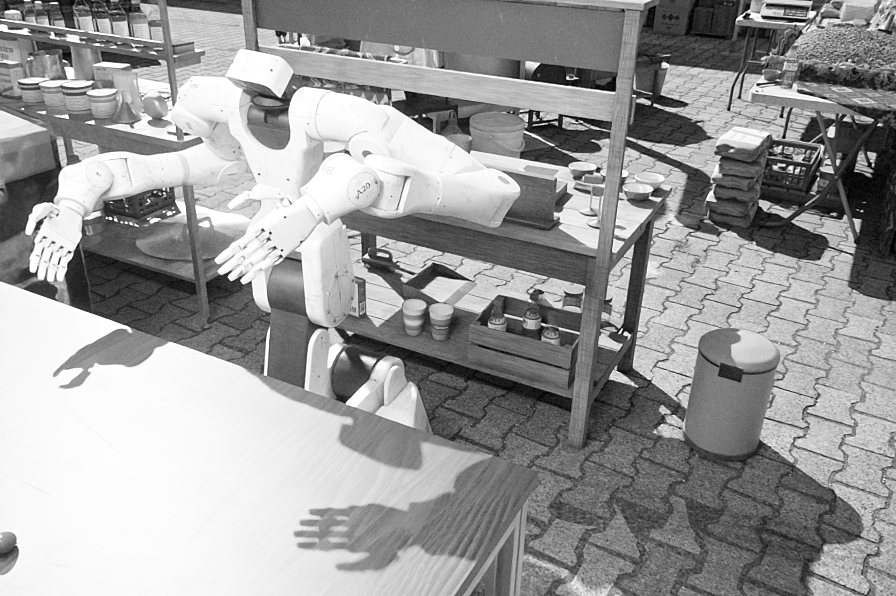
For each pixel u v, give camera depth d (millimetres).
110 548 1184
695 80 7666
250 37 2607
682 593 2168
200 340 3283
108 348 1676
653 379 3089
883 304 3671
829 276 3923
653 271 3934
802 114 6625
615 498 2496
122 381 1569
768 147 5032
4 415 1465
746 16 6252
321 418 1475
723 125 6284
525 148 5643
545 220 2479
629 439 2756
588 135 5976
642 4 1994
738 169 4318
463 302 3186
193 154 1984
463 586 1146
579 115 2208
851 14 6046
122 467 1344
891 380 3112
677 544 2328
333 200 1362
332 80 2656
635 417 2868
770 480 2581
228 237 3585
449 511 1266
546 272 2502
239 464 1357
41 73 3586
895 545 2339
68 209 1740
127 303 3552
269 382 1575
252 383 1571
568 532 2364
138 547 1187
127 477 1323
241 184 4920
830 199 4693
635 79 7048
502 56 2246
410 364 3150
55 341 1696
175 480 1318
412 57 4968
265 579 1138
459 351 2859
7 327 1744
